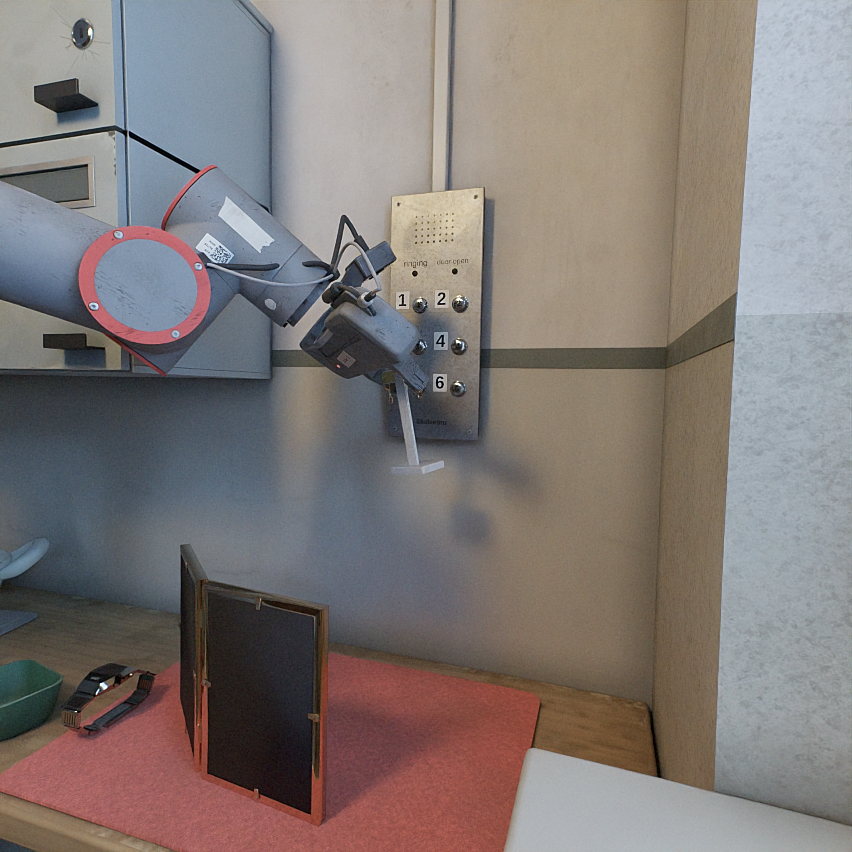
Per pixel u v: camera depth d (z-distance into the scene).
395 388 0.618
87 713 0.595
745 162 0.277
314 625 0.433
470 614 0.700
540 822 0.265
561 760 0.309
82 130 0.541
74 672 0.677
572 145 0.632
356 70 0.714
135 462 0.868
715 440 0.319
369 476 0.737
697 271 0.414
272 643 0.452
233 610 0.467
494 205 0.664
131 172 0.543
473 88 0.666
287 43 0.744
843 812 0.277
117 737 0.548
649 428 0.620
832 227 0.265
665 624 0.527
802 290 0.270
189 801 0.466
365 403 0.733
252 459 0.797
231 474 0.810
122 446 0.875
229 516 0.815
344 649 0.743
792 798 0.283
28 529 0.952
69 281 0.360
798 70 0.267
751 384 0.279
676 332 0.526
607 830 0.261
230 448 0.808
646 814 0.272
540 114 0.642
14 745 0.543
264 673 0.456
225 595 0.470
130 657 0.715
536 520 0.667
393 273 0.688
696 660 0.356
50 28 0.546
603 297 0.629
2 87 0.571
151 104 0.563
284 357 0.770
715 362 0.329
